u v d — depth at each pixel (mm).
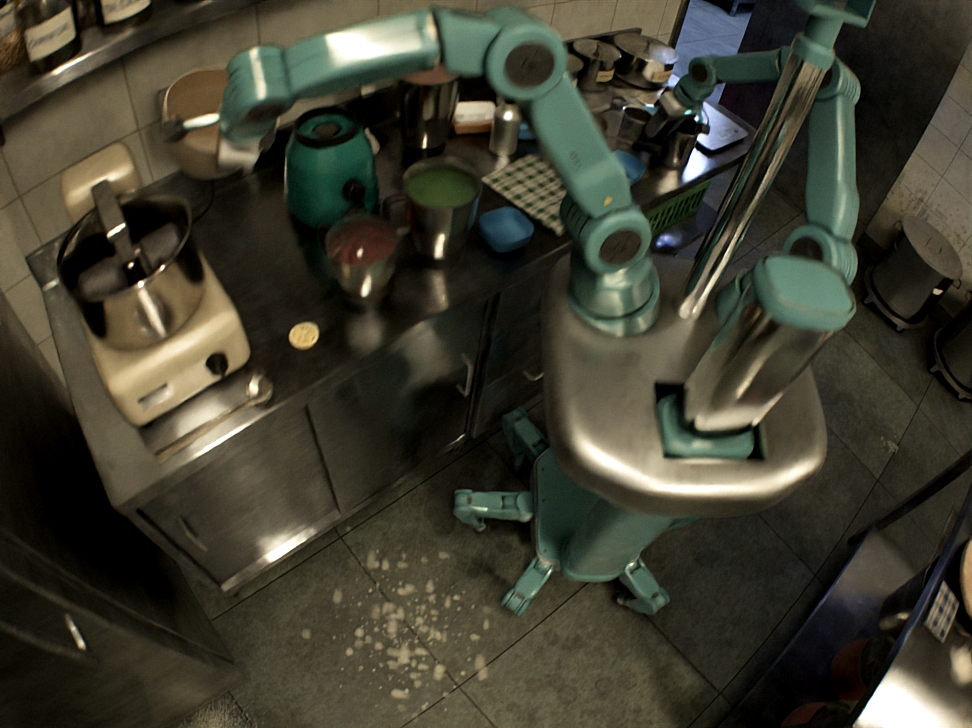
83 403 923
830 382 2284
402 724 1429
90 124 914
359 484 1506
